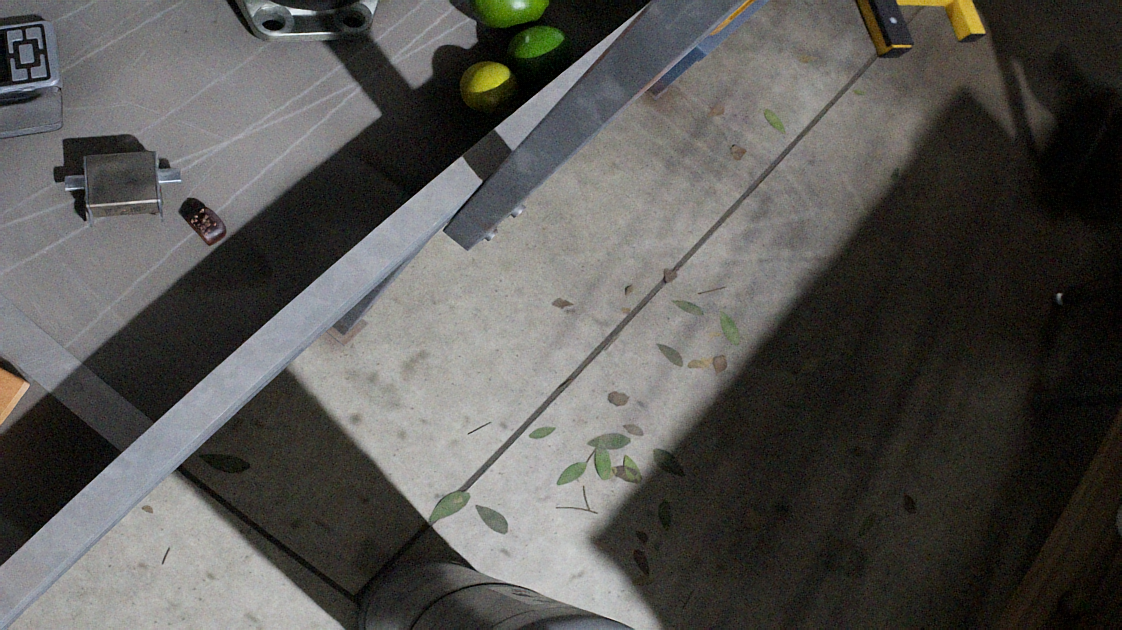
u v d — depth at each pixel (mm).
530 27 735
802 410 1594
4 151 621
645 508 1464
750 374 1577
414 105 728
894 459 1633
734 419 1549
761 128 1704
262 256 665
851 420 1621
